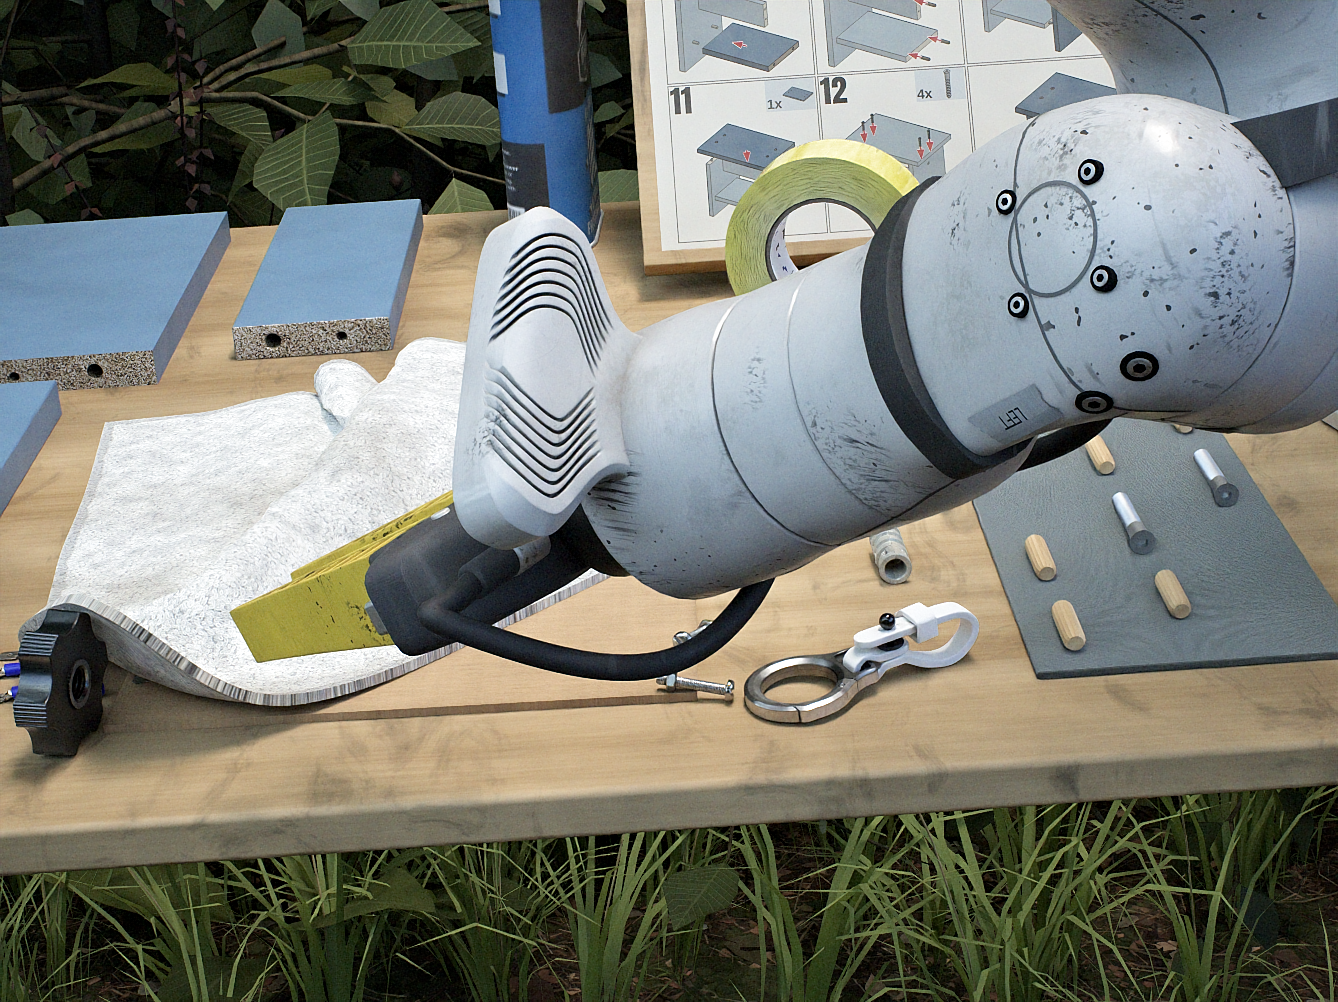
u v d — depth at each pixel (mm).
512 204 1345
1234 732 793
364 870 2053
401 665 861
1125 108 503
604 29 2288
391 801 786
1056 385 508
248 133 1755
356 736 829
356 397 1093
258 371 1196
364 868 2053
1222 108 554
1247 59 545
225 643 872
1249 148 503
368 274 1276
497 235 619
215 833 786
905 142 1273
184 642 869
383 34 1781
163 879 2053
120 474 1065
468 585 623
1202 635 853
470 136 1709
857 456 571
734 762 796
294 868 2058
